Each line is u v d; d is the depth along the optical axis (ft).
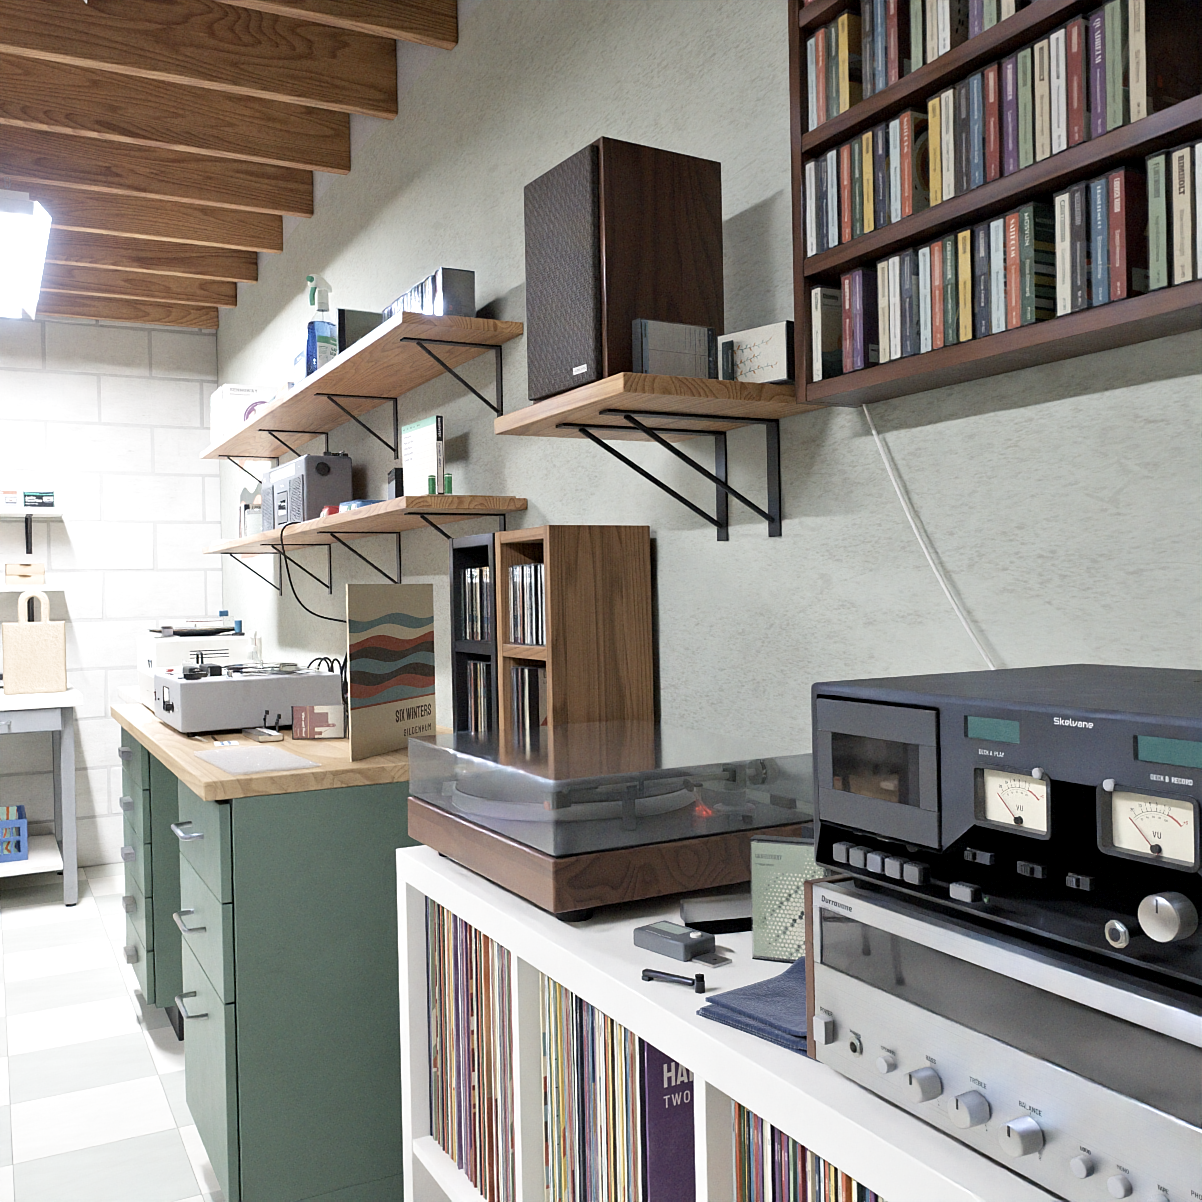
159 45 8.333
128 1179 7.170
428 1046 4.949
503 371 7.436
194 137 9.729
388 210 9.438
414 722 7.403
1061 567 3.613
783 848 3.380
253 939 6.206
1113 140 3.082
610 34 6.088
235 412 12.316
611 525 5.645
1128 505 3.396
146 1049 9.239
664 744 5.765
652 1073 3.324
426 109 8.591
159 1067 8.877
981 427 3.889
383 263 9.586
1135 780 1.852
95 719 15.668
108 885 14.588
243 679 8.188
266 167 11.309
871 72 3.946
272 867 6.254
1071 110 3.213
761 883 3.409
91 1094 8.417
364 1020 6.488
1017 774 2.092
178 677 8.374
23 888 14.526
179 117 9.674
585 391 4.373
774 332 4.403
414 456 8.074
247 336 14.525
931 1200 2.173
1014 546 3.776
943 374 3.763
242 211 12.497
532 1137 3.919
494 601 6.100
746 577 5.111
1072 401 3.562
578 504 6.540
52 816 15.415
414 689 7.411
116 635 15.790
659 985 3.212
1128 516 3.397
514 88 7.185
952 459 4.009
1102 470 3.473
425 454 7.904
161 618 16.064
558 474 6.758
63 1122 7.974
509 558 6.037
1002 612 3.827
